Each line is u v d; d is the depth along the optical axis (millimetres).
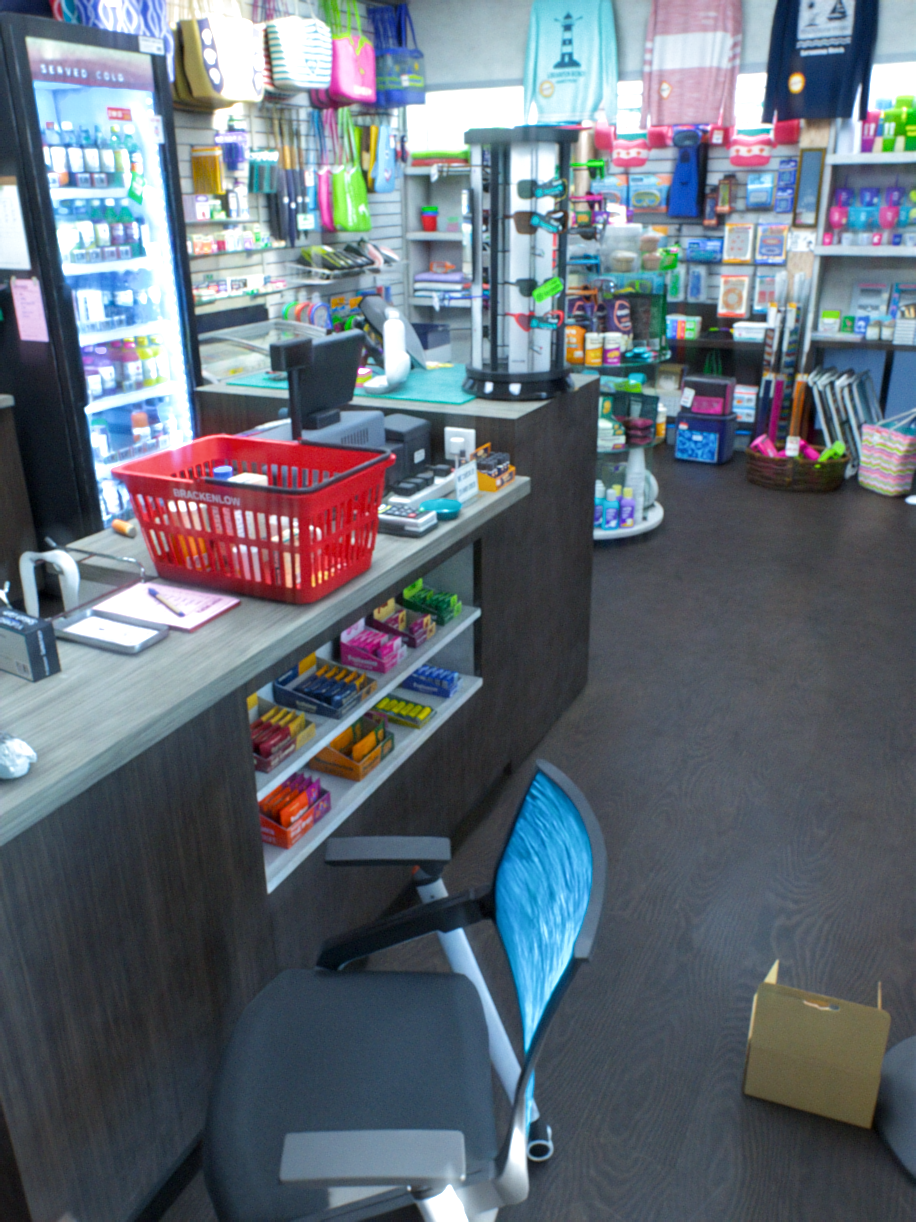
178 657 1616
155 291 4279
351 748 2205
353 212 5934
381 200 6730
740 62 5735
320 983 1524
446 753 2441
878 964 2234
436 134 6996
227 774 1647
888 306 6106
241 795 1693
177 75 4709
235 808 1684
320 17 5834
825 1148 1812
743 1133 1842
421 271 7275
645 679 3532
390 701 2427
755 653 3714
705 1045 2031
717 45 5660
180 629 1710
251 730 1854
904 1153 1777
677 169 6178
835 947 2285
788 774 2953
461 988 1533
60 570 1902
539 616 2953
